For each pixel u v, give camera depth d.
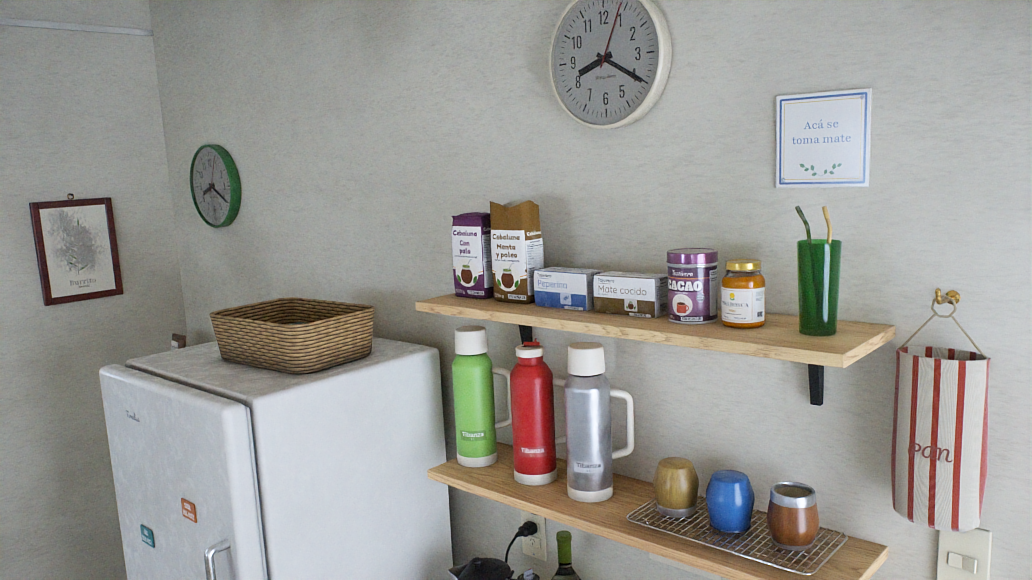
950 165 1.189
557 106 1.649
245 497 1.543
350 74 2.069
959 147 1.178
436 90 1.872
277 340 1.709
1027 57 1.106
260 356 1.766
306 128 2.231
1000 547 1.225
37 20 2.471
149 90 2.736
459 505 2.050
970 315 1.203
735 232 1.432
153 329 2.809
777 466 1.449
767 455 1.459
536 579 1.702
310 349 1.699
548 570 1.875
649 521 1.468
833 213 1.313
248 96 2.398
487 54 1.752
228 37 2.420
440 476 1.737
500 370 1.757
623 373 1.644
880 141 1.248
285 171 2.331
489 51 1.747
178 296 2.866
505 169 1.769
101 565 2.740
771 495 1.316
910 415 1.204
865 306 1.302
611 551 1.739
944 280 1.219
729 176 1.423
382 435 1.782
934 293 1.231
